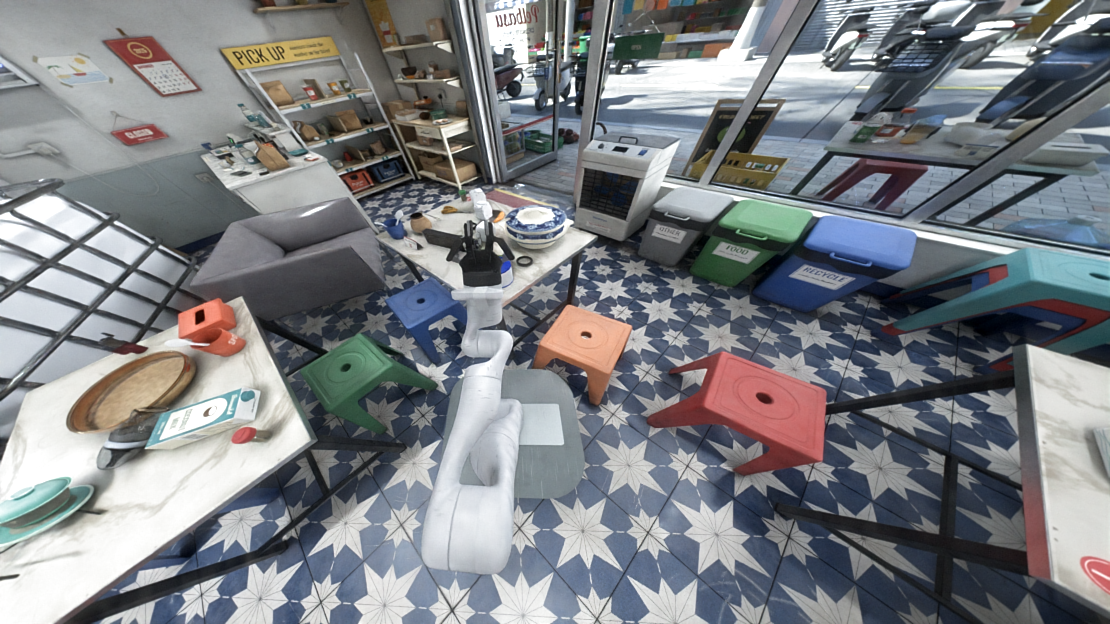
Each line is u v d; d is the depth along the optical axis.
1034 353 0.619
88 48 1.782
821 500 0.936
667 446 1.098
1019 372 0.607
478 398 0.458
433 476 1.106
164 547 0.535
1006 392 1.113
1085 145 1.132
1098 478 0.464
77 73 1.806
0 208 0.996
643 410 1.206
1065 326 0.952
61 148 1.927
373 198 3.218
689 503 0.966
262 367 0.815
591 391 1.144
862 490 0.944
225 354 0.846
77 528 0.564
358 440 0.907
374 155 3.134
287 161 1.943
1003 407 1.076
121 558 0.521
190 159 2.357
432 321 1.251
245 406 0.691
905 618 0.749
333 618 0.856
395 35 2.470
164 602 0.921
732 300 1.593
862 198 2.198
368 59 2.757
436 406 1.316
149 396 0.774
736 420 0.802
